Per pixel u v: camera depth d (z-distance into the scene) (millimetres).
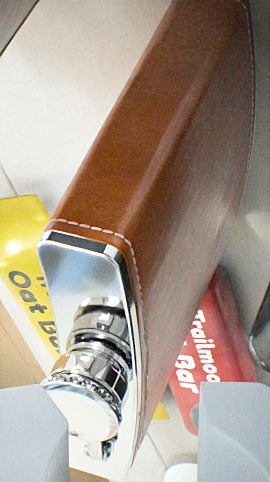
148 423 366
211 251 381
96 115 425
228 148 366
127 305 305
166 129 323
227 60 350
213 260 393
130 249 300
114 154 318
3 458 202
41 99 430
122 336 314
